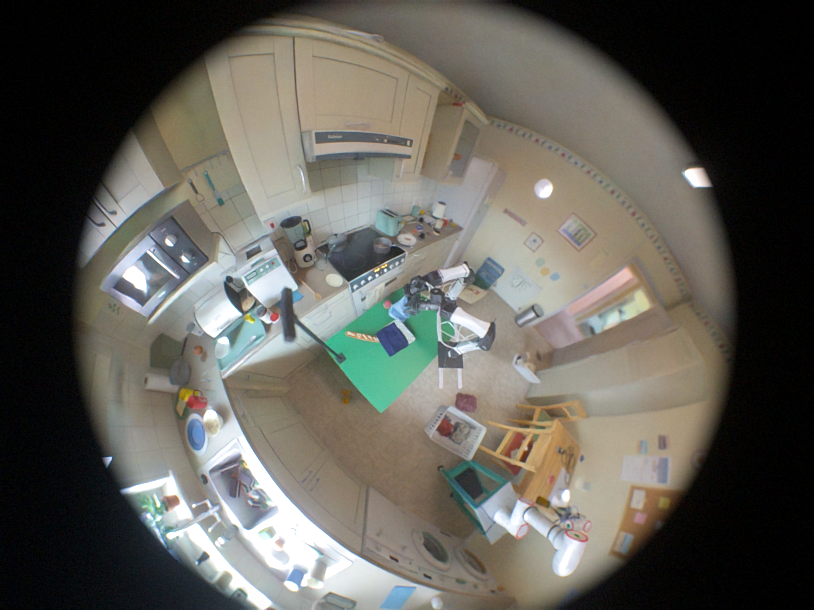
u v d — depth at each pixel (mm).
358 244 1163
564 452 637
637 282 1070
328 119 293
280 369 1002
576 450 662
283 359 960
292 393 1246
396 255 1161
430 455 1183
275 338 755
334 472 780
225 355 510
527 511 309
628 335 778
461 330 1987
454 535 653
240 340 615
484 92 392
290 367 1110
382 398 800
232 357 557
